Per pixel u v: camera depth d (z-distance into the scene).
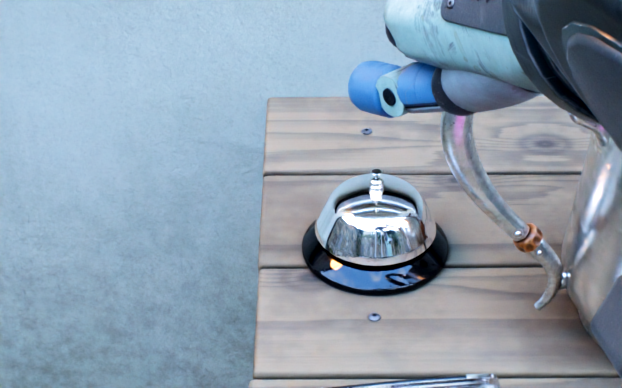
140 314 1.172
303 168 0.909
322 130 0.943
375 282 0.807
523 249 0.744
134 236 1.125
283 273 0.826
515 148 0.924
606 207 0.715
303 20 1.010
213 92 1.046
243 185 1.095
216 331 1.183
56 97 1.049
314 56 1.027
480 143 0.929
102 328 1.182
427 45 0.415
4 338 1.190
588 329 0.777
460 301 0.804
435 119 0.952
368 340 0.779
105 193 1.100
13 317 1.176
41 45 1.023
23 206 1.108
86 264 1.142
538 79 0.350
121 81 1.041
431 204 0.877
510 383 0.751
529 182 0.894
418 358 0.767
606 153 0.708
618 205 0.706
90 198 1.103
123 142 1.072
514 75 0.386
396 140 0.933
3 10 1.006
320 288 0.814
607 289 0.729
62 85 1.043
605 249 0.722
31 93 1.047
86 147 1.075
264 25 1.012
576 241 0.747
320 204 0.878
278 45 1.022
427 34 0.413
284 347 0.775
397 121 0.951
